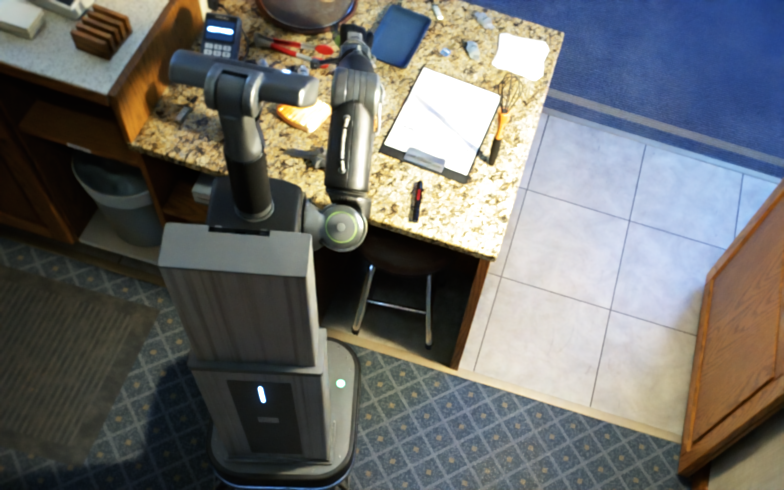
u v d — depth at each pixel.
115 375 2.357
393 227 1.841
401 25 2.116
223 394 1.665
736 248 2.537
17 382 2.303
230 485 2.108
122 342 2.404
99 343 2.392
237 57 1.842
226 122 1.183
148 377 2.373
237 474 2.038
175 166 2.136
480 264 1.953
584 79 3.187
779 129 3.218
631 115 3.136
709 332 2.554
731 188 3.041
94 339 2.395
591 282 2.757
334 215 1.454
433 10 2.159
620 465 2.466
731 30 3.443
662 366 2.647
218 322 1.401
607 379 2.595
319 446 1.976
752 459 2.106
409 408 2.448
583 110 3.112
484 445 2.429
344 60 1.536
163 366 2.395
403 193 1.878
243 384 1.612
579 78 3.185
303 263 1.270
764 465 2.020
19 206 2.291
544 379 2.561
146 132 1.848
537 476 2.410
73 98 2.033
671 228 2.913
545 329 2.645
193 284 1.281
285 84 1.176
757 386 2.018
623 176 2.991
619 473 2.453
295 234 1.292
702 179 3.041
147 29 1.787
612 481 2.438
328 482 2.103
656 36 3.358
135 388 2.352
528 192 2.893
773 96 3.298
